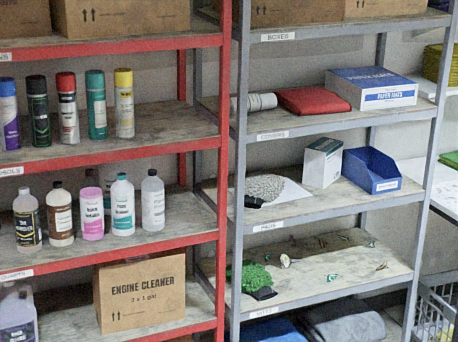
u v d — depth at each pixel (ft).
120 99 7.907
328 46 10.207
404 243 12.334
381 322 11.063
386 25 8.653
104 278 8.580
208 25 8.121
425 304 11.923
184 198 9.545
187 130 8.400
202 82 9.595
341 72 9.839
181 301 9.109
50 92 8.798
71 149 7.754
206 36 7.735
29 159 7.467
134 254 8.390
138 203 9.372
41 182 9.187
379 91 9.221
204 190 9.795
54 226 8.157
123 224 8.458
